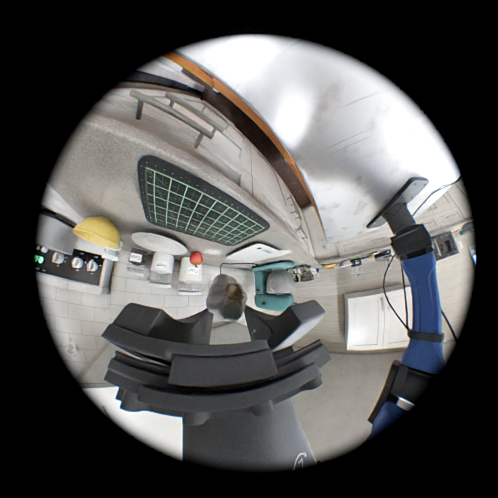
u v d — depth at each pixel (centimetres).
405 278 41.2
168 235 21.6
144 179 6.2
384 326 37.9
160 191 8.9
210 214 16.3
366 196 9.9
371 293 64.4
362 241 63.5
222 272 72.5
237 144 25.0
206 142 12.7
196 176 8.8
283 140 5.8
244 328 55.4
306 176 9.7
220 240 27.6
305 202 116.4
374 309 53.1
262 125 28.4
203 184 10.1
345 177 8.2
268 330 5.2
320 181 10.0
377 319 46.9
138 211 10.7
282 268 65.8
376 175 5.8
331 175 8.7
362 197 10.5
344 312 94.1
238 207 15.4
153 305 31.7
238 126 35.9
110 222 8.4
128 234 16.1
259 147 53.3
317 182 10.3
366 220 16.5
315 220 102.9
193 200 12.4
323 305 118.9
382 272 68.0
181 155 6.4
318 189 11.4
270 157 62.1
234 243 30.4
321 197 12.9
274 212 31.9
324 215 17.4
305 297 142.5
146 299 29.8
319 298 126.3
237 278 82.3
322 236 94.6
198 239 26.3
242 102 15.7
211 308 8.3
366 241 60.5
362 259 92.1
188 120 5.3
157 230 18.3
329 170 8.1
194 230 20.9
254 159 33.4
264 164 48.0
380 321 43.3
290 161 50.9
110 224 8.3
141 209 10.7
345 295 93.7
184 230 20.2
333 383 35.0
